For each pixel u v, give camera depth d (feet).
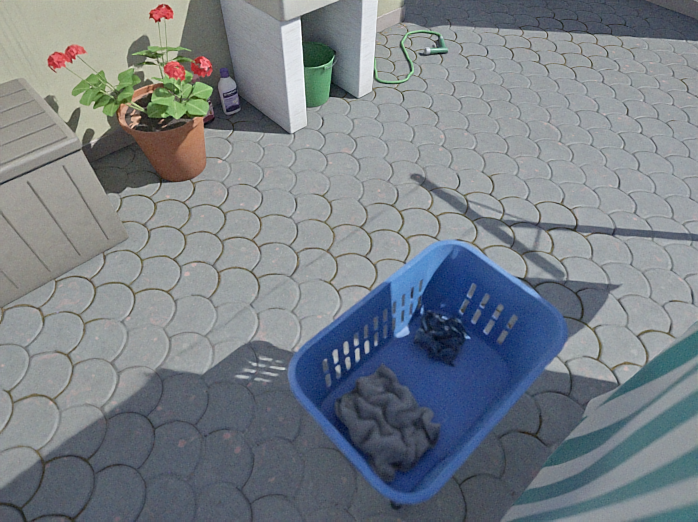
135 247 6.540
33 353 5.526
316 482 4.734
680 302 6.183
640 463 2.462
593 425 4.106
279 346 5.663
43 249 5.799
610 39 10.509
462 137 8.221
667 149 8.147
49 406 5.144
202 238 6.668
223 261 6.424
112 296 6.037
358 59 8.232
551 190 7.443
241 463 4.827
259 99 8.292
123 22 6.704
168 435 4.984
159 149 6.692
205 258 6.448
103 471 4.750
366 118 8.495
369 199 7.225
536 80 9.404
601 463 3.189
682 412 2.347
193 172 7.319
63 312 5.875
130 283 6.167
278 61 7.161
